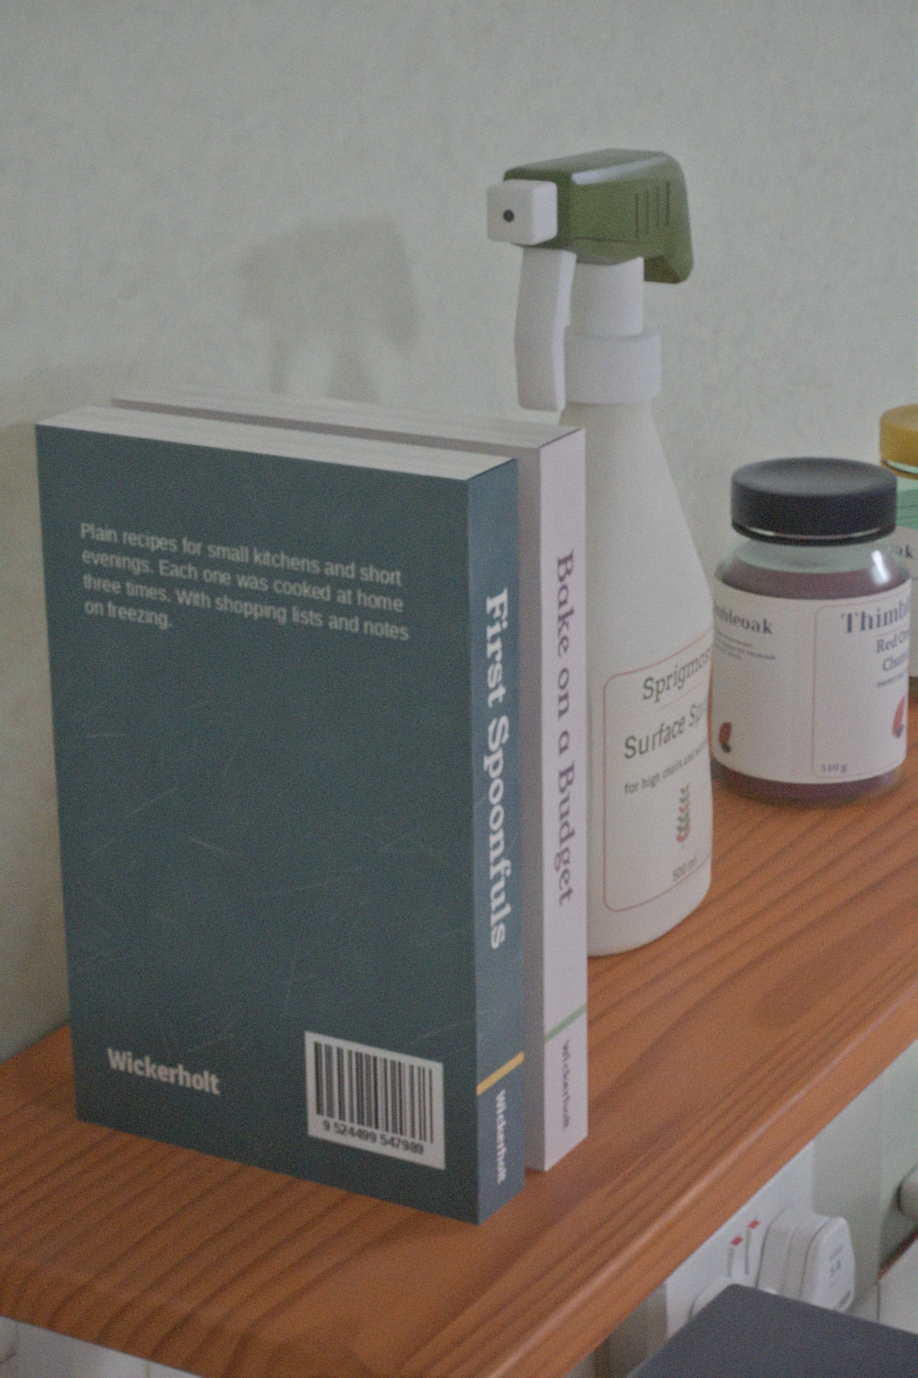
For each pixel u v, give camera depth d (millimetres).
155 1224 811
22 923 917
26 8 857
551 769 805
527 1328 758
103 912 843
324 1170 829
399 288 1048
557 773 808
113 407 823
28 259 873
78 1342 960
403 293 1051
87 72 884
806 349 1347
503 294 1110
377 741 781
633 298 937
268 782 802
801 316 1337
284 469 772
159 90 915
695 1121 864
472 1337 755
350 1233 805
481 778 773
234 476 780
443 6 1046
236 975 826
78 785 835
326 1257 793
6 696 894
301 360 1002
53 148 876
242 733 802
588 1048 910
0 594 885
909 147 1413
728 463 1295
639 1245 800
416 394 1068
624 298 935
